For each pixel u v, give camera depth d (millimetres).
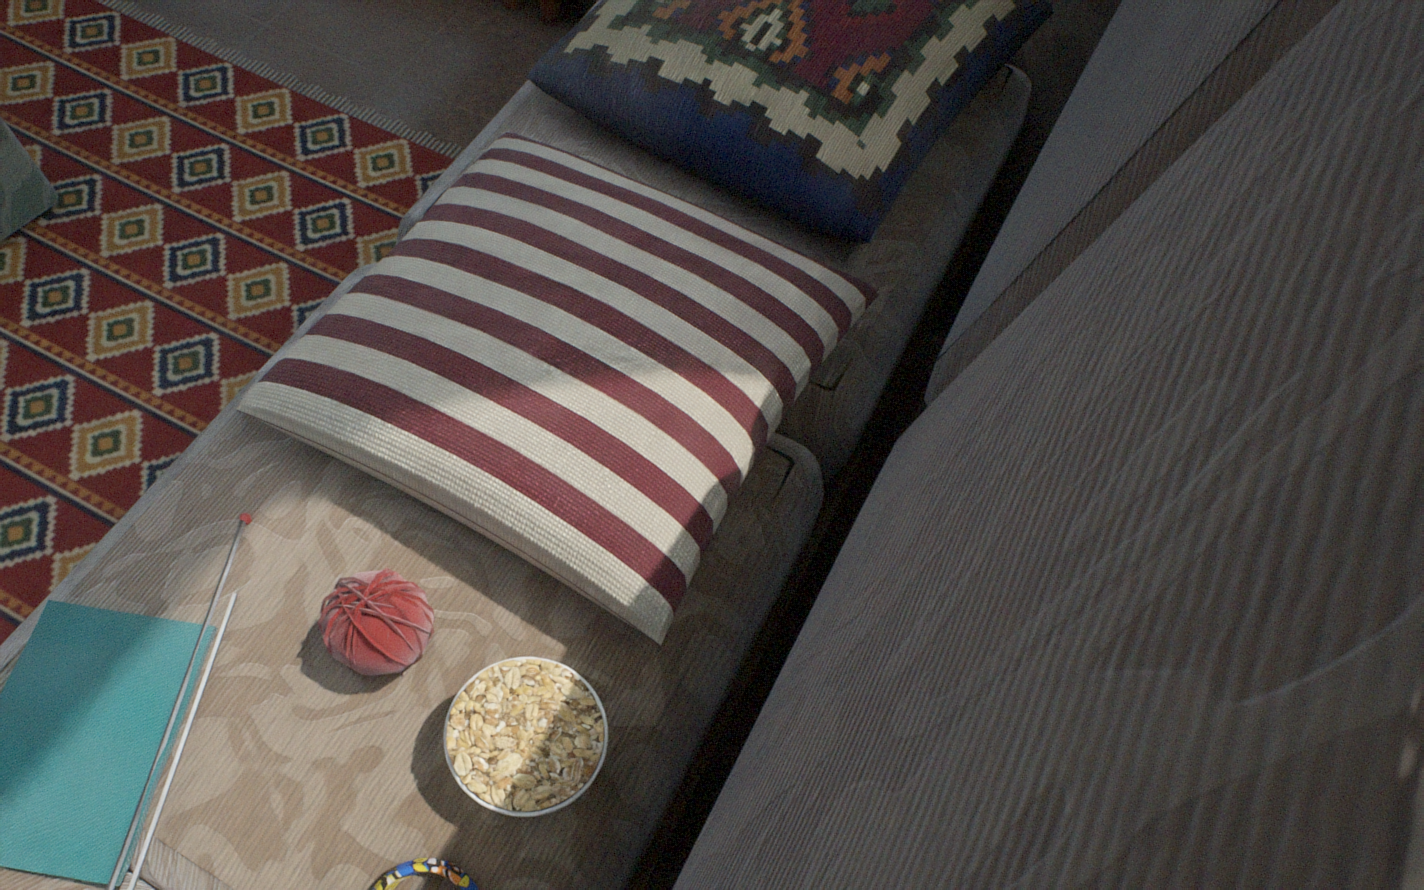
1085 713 168
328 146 1373
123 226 1291
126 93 1417
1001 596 243
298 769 501
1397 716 110
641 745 512
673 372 500
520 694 463
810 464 609
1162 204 302
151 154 1358
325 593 551
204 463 595
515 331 507
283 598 548
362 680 526
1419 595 117
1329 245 186
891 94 624
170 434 1129
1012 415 321
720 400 504
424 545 569
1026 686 198
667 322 513
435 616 548
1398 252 165
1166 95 389
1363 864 103
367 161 1359
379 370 510
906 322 677
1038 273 449
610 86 667
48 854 472
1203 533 166
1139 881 130
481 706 466
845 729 311
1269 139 249
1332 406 154
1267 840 115
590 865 486
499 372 499
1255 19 338
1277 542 146
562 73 681
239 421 611
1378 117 200
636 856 517
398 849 482
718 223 570
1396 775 106
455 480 497
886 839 228
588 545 479
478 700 460
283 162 1356
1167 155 370
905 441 493
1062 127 608
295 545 565
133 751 499
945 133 746
